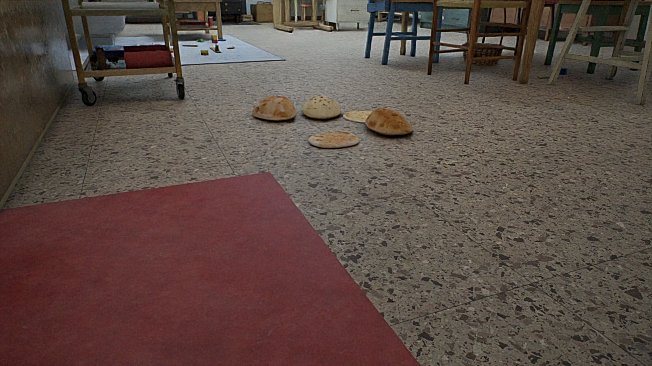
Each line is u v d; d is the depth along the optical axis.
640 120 1.857
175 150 1.458
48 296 0.759
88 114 1.868
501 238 0.952
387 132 1.582
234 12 7.137
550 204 1.108
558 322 0.710
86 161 1.357
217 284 0.794
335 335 0.679
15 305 0.737
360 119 1.800
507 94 2.312
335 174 1.278
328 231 0.974
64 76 2.181
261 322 0.704
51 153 1.421
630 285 0.802
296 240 0.937
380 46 4.313
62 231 0.964
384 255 0.887
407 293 0.775
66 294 0.765
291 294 0.770
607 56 3.767
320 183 1.217
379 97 2.220
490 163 1.372
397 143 1.546
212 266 0.846
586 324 0.707
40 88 1.636
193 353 0.643
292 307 0.738
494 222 1.019
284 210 1.065
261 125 1.738
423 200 1.123
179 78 2.078
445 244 0.928
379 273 0.830
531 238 0.954
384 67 3.108
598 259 0.880
